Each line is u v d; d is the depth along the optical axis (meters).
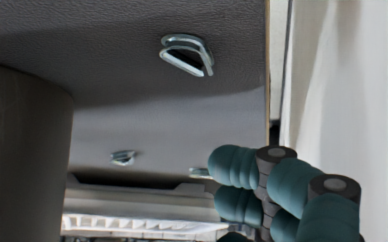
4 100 0.366
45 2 0.285
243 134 0.555
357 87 0.267
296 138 0.937
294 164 0.129
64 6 0.289
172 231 1.081
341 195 0.114
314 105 0.549
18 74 0.381
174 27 0.310
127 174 0.826
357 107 0.264
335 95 0.362
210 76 0.389
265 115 0.486
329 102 0.400
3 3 0.287
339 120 0.334
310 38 0.662
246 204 0.144
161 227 1.007
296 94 1.019
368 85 0.236
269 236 0.143
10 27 0.317
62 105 0.418
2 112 0.361
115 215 0.782
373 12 0.231
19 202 0.350
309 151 0.594
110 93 0.434
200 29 0.312
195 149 0.634
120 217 0.783
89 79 0.403
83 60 0.365
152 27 0.311
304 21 0.831
